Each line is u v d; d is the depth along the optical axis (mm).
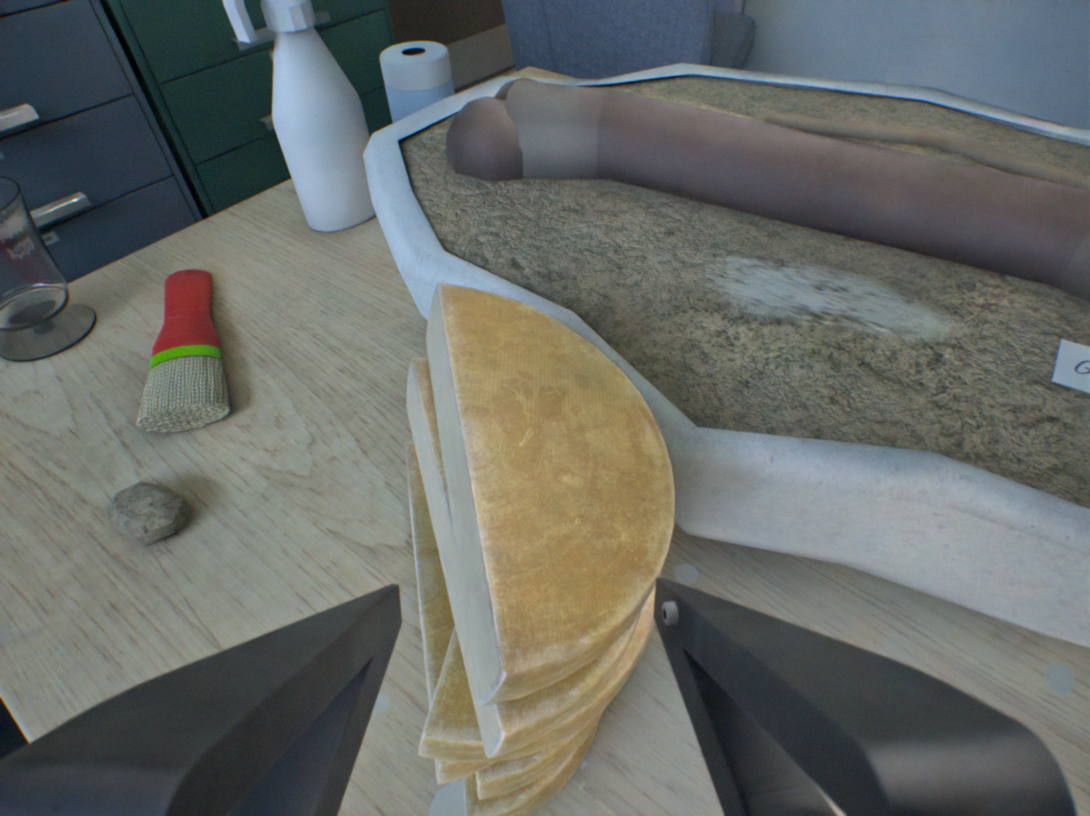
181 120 1737
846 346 278
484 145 382
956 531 234
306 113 530
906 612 330
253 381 468
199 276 543
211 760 69
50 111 1512
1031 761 67
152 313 529
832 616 330
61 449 430
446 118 457
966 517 226
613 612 171
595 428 208
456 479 198
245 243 598
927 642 319
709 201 364
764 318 294
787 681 84
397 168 402
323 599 348
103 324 522
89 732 71
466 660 202
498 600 163
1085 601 225
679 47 1549
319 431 432
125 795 63
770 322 292
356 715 114
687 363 275
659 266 325
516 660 156
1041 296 297
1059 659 311
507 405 203
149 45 1607
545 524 181
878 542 255
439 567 258
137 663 327
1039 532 217
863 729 71
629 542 186
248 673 89
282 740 86
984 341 276
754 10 2476
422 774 287
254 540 375
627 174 379
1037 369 264
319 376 469
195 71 1712
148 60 1619
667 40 1547
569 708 183
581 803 277
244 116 1860
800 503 244
